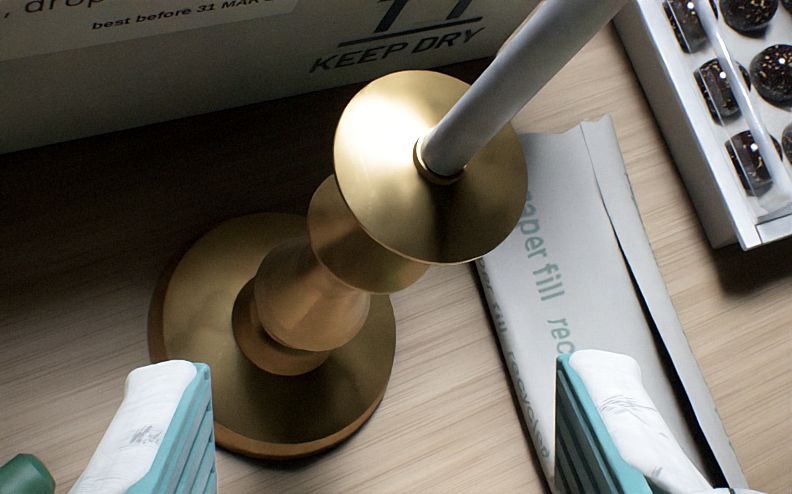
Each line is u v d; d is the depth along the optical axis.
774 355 0.524
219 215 0.464
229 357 0.432
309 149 0.484
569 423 0.208
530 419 0.468
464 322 0.483
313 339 0.402
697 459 0.481
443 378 0.473
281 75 0.460
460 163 0.301
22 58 0.376
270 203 0.472
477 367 0.479
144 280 0.447
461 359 0.477
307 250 0.388
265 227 0.454
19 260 0.435
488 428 0.472
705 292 0.523
